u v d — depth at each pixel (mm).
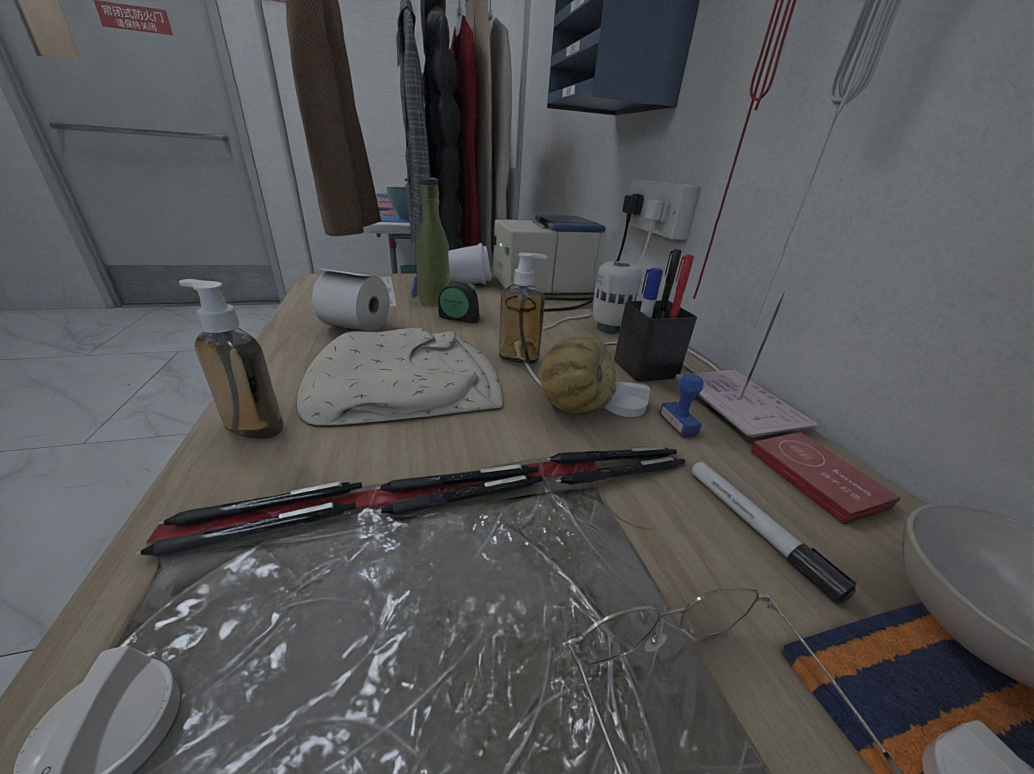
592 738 212
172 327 2369
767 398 513
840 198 456
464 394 483
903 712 228
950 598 233
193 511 306
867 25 417
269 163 2409
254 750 198
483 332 683
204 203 2464
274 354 565
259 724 207
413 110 935
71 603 254
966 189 355
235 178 2443
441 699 222
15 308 2435
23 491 1253
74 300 2493
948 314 373
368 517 328
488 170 1066
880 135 414
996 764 188
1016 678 223
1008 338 337
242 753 198
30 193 2198
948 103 362
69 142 2176
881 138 413
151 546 280
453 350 603
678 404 460
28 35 1957
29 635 904
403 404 442
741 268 597
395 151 2547
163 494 335
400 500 330
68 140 2171
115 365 1950
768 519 332
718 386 533
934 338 385
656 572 301
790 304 526
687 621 242
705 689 235
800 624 273
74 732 177
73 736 176
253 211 2550
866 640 262
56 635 238
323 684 225
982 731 198
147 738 191
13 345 2058
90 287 2481
